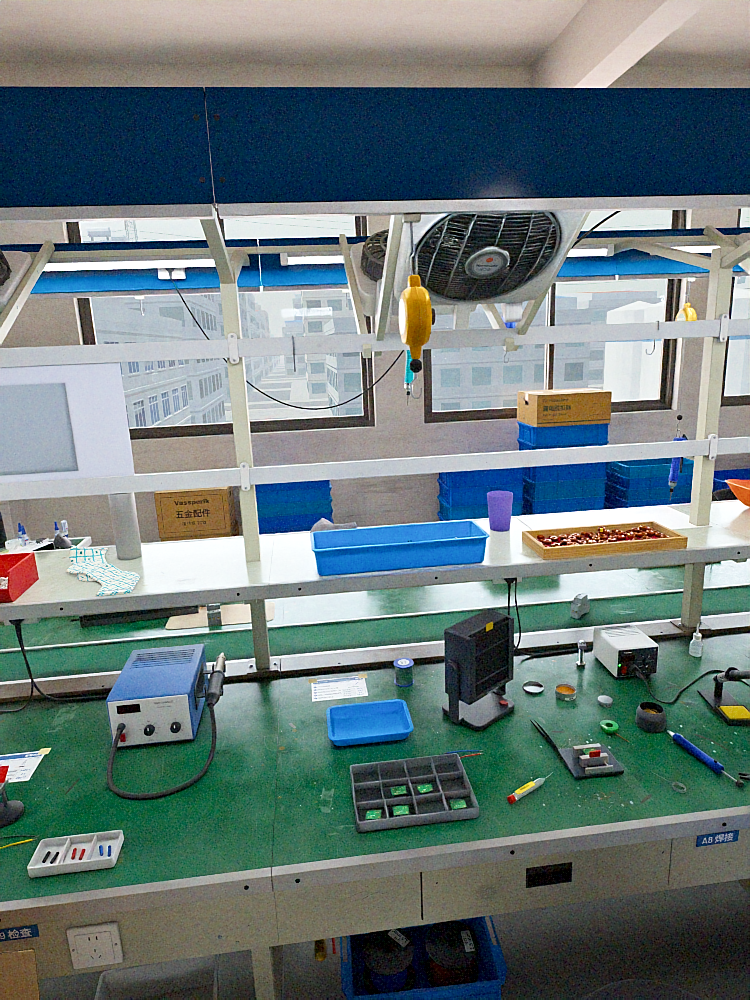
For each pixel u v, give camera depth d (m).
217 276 2.179
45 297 2.121
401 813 1.219
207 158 0.916
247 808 1.266
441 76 4.527
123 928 1.112
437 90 0.931
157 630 2.096
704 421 1.779
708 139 0.994
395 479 5.187
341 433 5.044
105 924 1.100
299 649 1.923
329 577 1.569
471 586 2.359
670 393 5.378
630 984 1.142
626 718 1.510
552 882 1.202
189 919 1.125
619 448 1.748
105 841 1.190
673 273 2.359
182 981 1.661
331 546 1.708
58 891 1.088
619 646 1.670
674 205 1.013
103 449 1.586
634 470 4.838
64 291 2.110
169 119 0.899
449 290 1.385
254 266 2.185
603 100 0.962
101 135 0.893
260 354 1.574
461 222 1.259
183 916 1.122
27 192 0.899
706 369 1.755
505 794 1.275
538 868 1.188
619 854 1.205
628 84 4.690
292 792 1.306
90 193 0.908
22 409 1.541
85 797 1.317
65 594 1.529
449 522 1.739
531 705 1.580
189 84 4.350
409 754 1.411
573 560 1.614
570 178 0.983
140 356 1.541
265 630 1.761
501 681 1.543
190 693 1.466
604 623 2.011
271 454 5.016
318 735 1.494
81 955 1.104
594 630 1.784
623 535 1.714
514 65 4.567
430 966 1.665
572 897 1.216
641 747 1.402
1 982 0.919
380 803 1.246
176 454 4.927
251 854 1.150
